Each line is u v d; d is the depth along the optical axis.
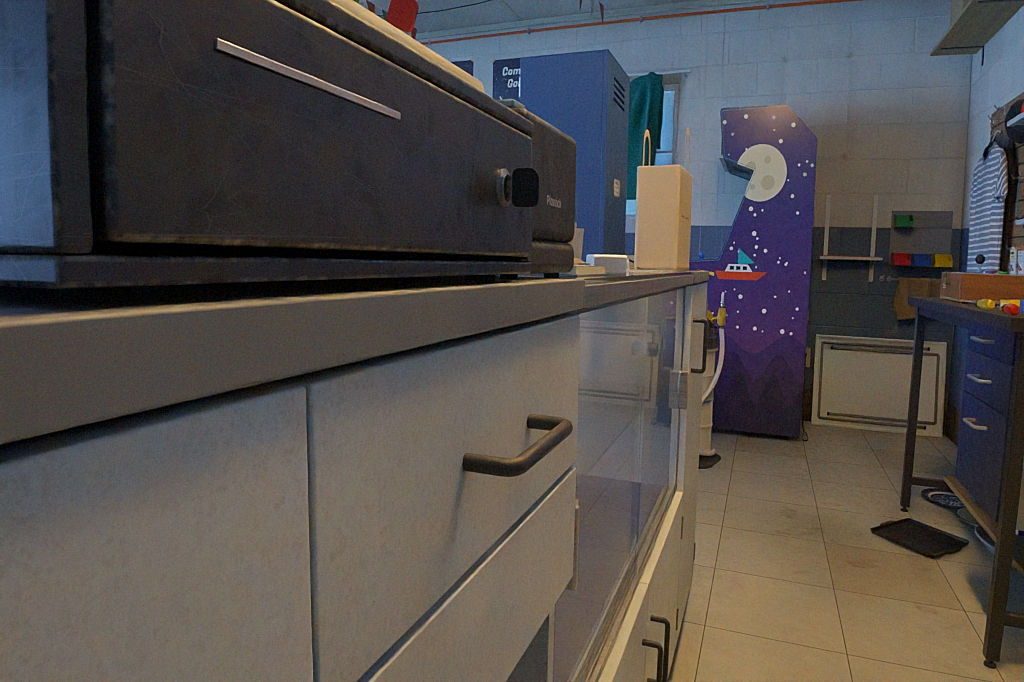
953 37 3.615
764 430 3.996
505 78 5.129
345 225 0.267
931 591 2.124
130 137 0.174
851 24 4.196
